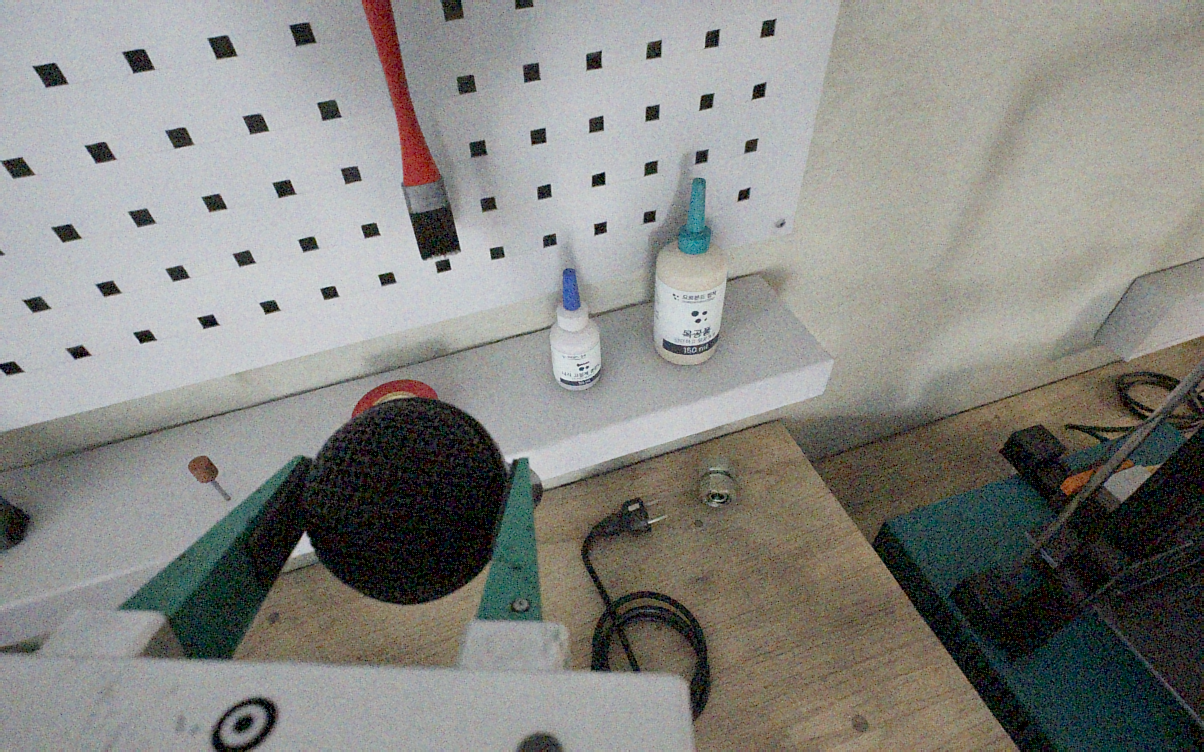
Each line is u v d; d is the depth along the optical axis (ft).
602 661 1.840
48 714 0.290
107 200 1.122
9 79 0.965
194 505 1.409
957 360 2.612
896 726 1.719
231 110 1.088
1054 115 1.829
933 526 2.295
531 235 1.454
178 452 1.514
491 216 1.387
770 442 2.381
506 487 0.511
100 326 1.274
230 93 1.070
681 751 0.266
